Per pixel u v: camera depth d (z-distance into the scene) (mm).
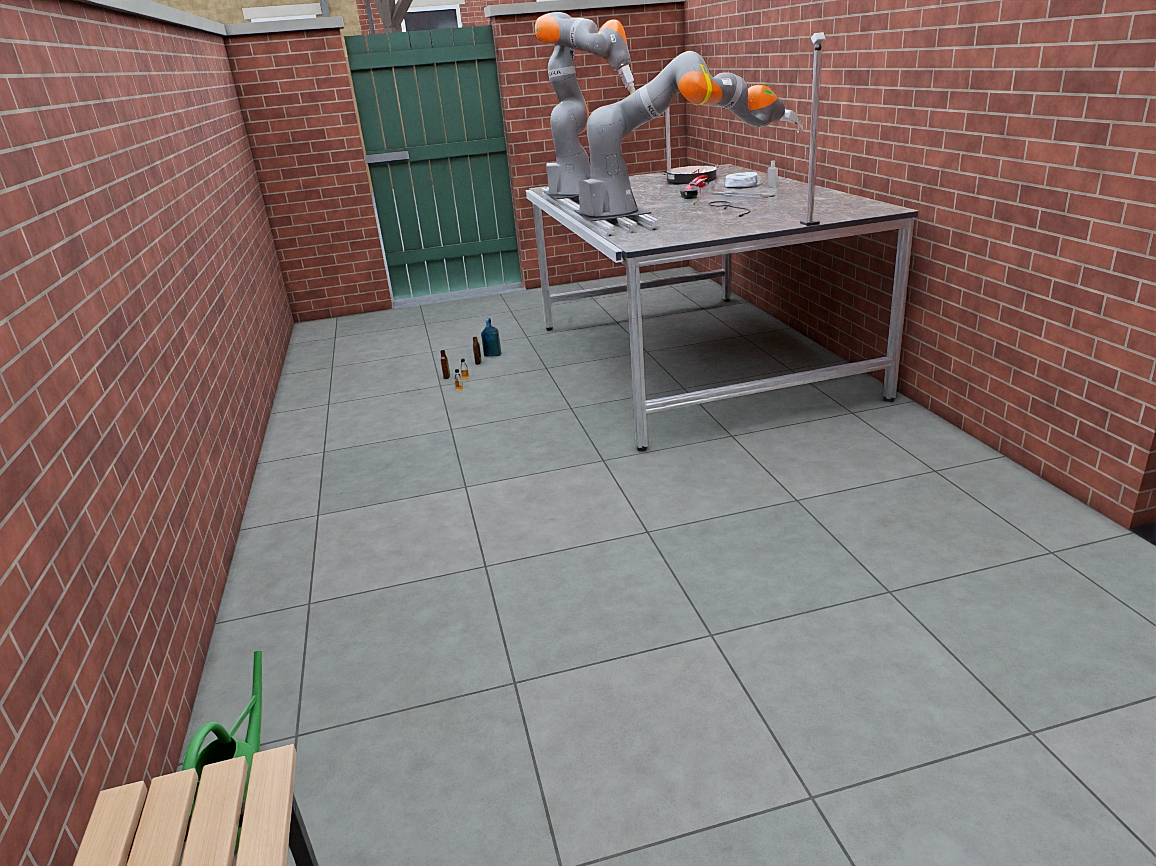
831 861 1692
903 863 1675
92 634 1728
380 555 2886
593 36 3593
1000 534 2708
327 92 5124
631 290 3144
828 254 4208
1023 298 2940
